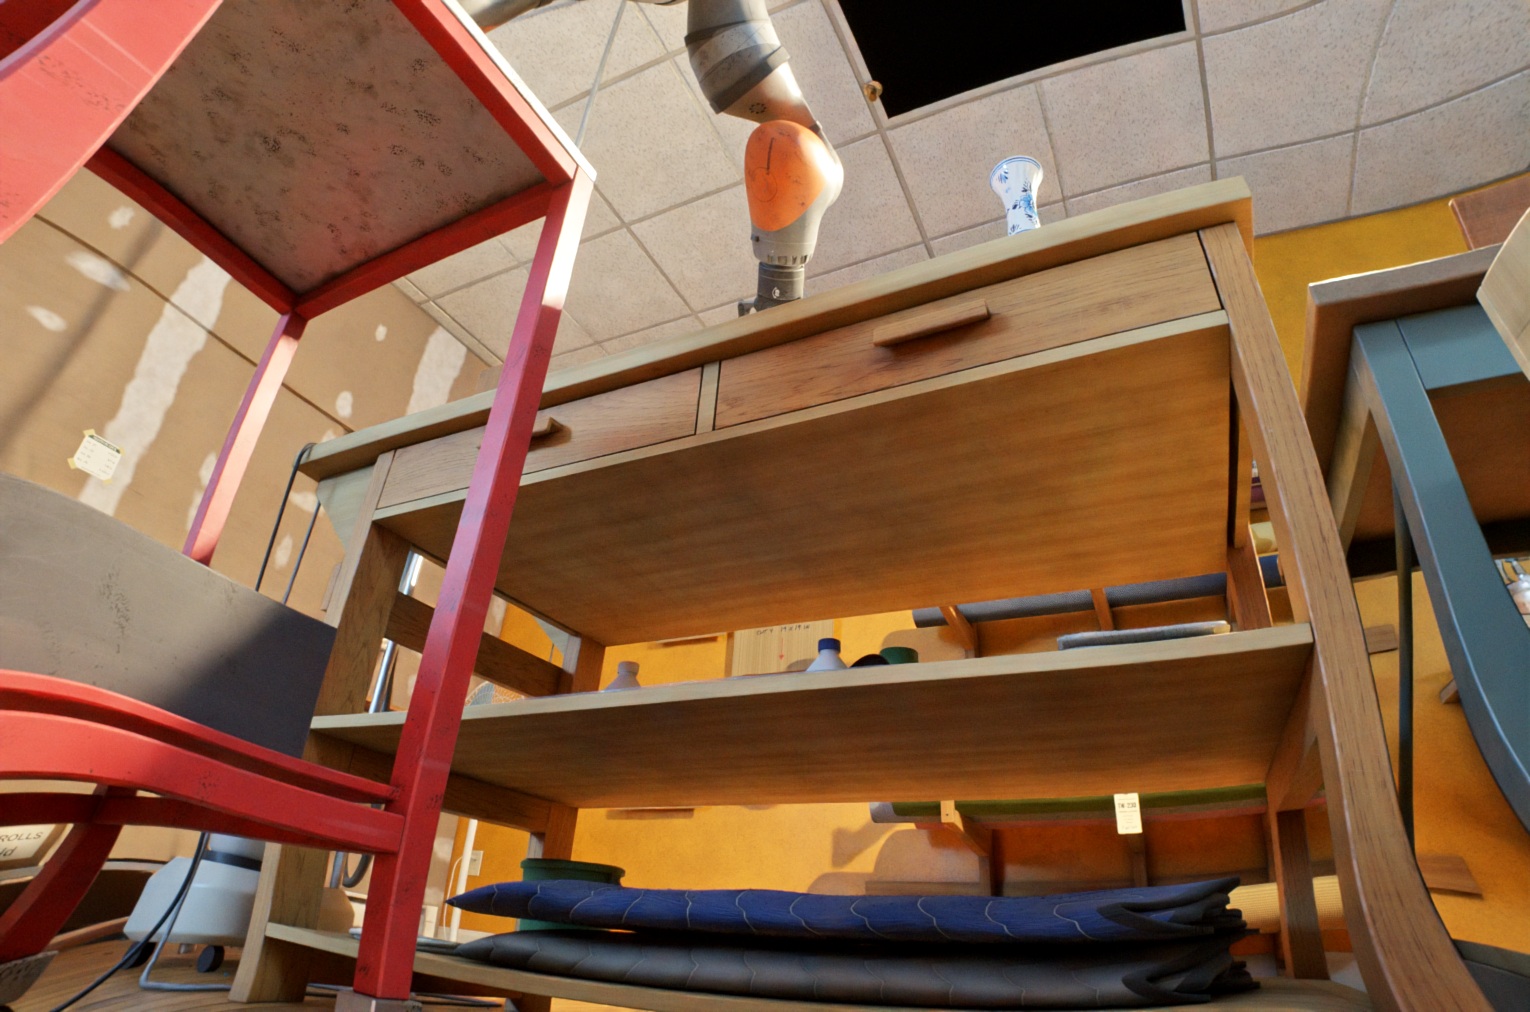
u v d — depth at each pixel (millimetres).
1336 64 2674
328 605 1202
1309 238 3331
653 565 1349
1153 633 722
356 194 823
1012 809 2369
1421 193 3113
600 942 865
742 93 1160
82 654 383
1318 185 3151
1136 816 2150
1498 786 2169
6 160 347
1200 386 865
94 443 2591
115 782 337
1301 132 2939
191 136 745
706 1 1116
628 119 3154
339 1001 433
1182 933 593
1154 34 2681
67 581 383
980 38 2781
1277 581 2608
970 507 1121
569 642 1674
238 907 1217
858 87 2987
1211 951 648
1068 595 2868
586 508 1183
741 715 887
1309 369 805
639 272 3874
